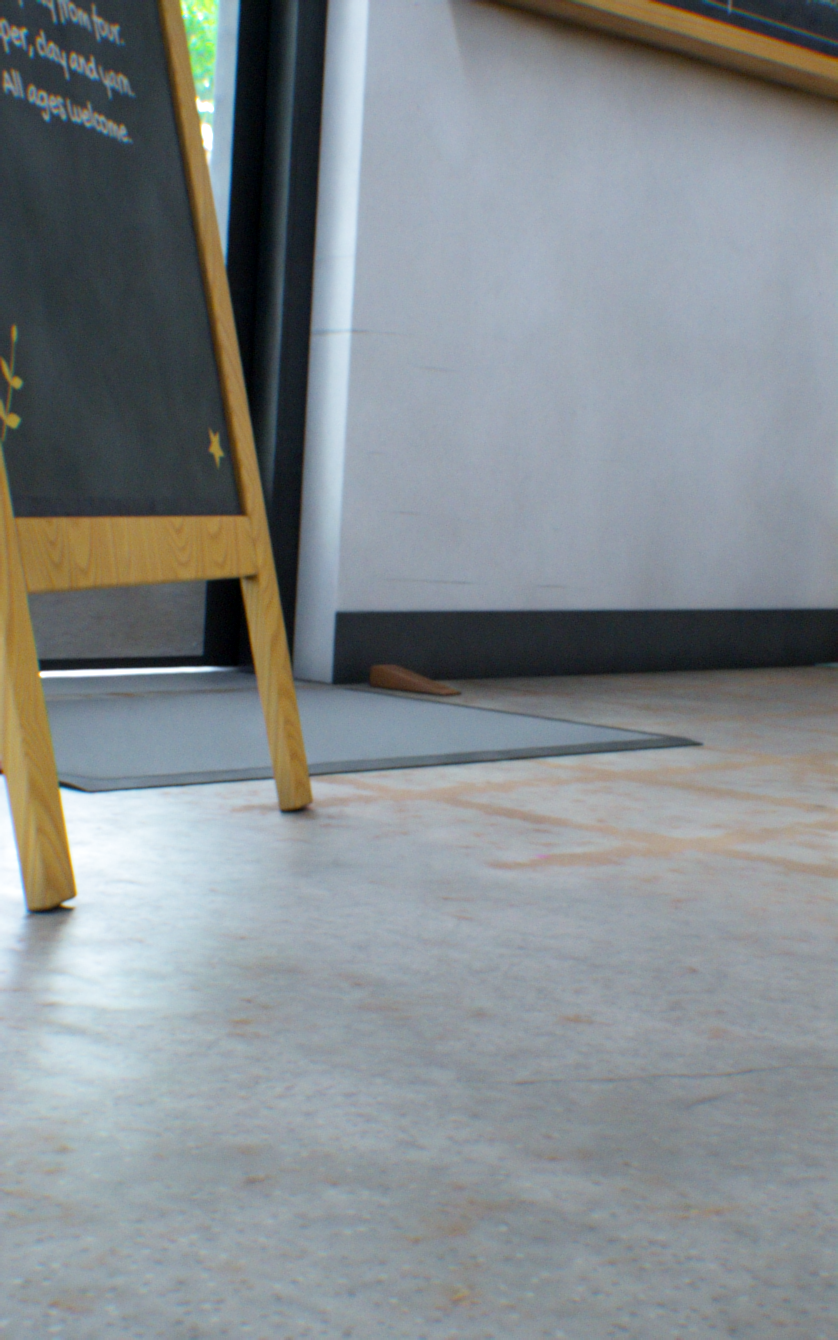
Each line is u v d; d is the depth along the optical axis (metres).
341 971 1.344
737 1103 1.104
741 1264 0.874
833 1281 0.861
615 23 3.335
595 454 3.507
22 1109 1.024
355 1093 1.082
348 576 3.140
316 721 2.609
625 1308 0.820
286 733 1.946
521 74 3.298
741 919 1.582
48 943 1.374
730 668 3.818
